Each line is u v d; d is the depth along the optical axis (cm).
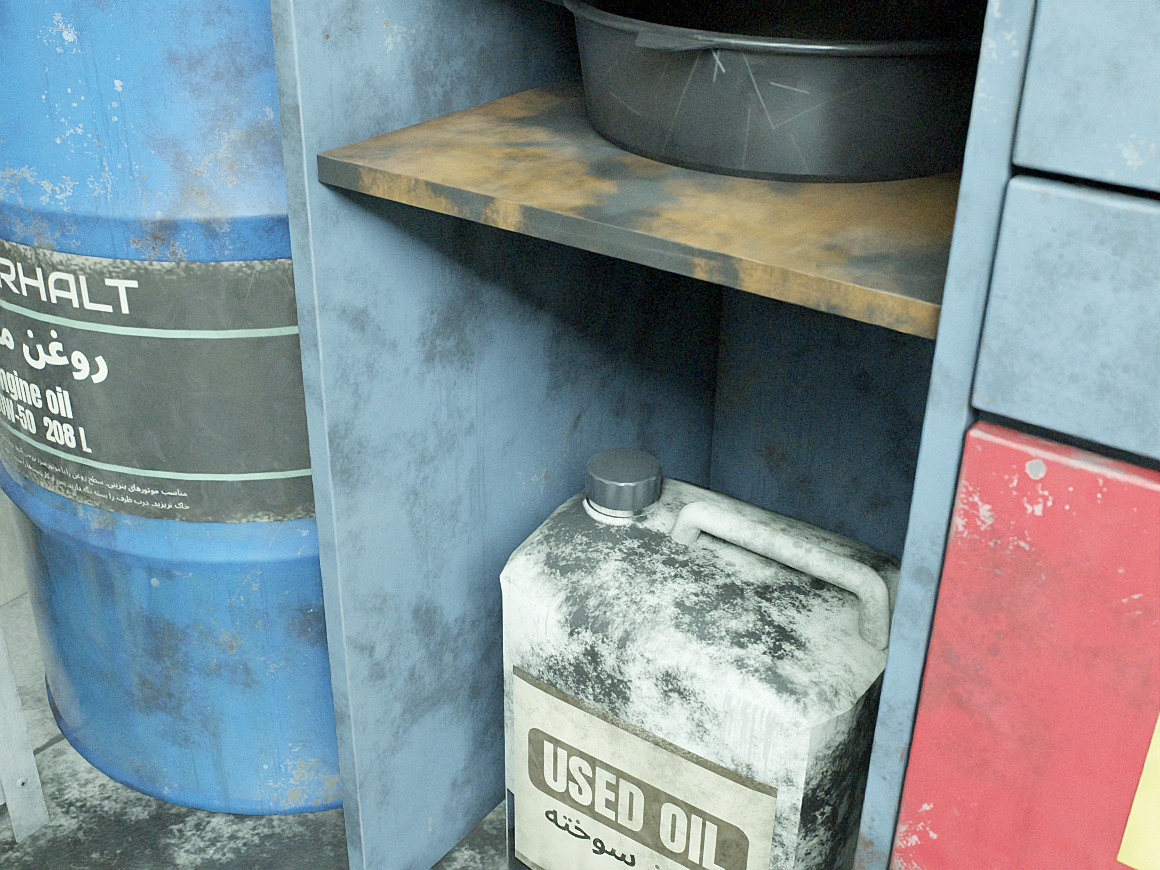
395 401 94.2
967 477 61.2
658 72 76.5
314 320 85.3
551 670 99.3
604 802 101.4
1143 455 58.3
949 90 75.1
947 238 68.6
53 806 123.1
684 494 107.1
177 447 104.4
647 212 71.6
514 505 111.5
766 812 91.8
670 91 76.6
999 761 66.2
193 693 116.6
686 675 91.2
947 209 73.0
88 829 120.6
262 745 119.0
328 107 80.6
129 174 94.2
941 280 63.1
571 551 99.8
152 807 123.3
